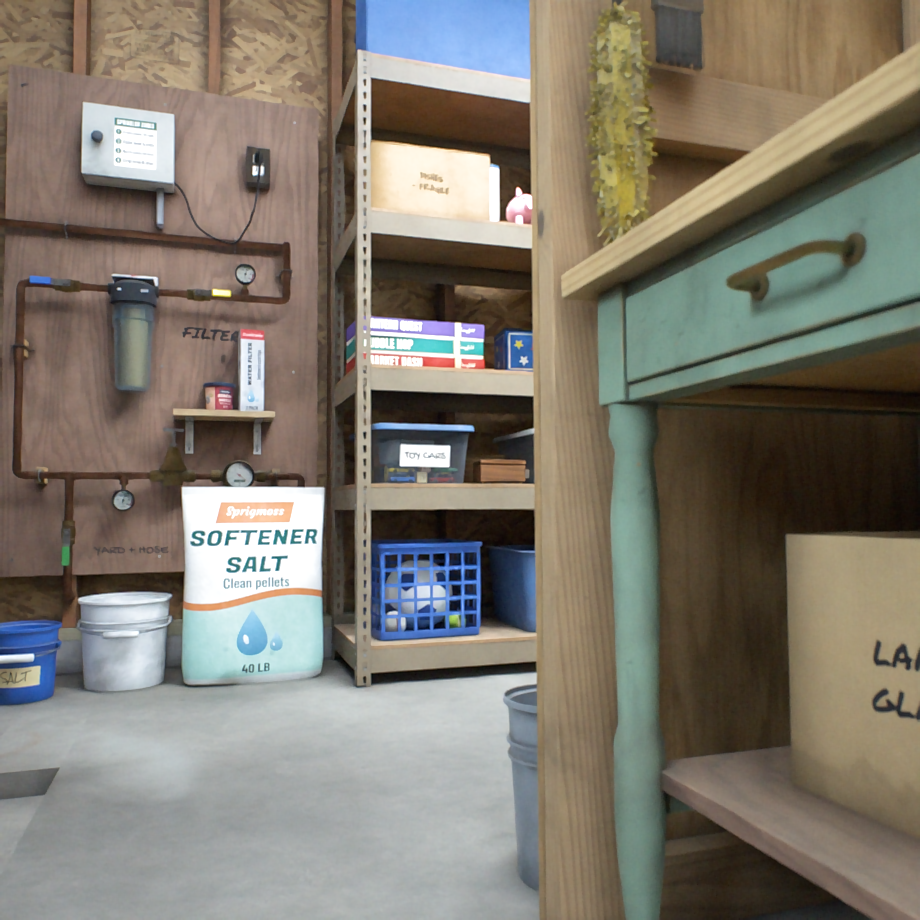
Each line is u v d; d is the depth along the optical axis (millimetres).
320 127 2862
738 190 610
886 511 1120
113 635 2175
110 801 1376
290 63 2841
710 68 1067
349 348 2548
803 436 1083
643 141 895
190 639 2257
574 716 915
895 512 1125
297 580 2352
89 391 2486
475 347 2530
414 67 2382
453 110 2665
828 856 626
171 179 2506
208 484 2580
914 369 766
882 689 690
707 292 699
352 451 2837
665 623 1003
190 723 1872
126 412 2515
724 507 1039
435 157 2469
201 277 2606
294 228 2707
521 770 1063
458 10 2518
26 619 2495
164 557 2528
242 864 1129
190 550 2290
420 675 2390
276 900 1025
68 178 2499
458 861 1134
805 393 879
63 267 2481
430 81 2395
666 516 1012
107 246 2523
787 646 1058
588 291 879
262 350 2556
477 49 2531
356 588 2259
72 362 2475
